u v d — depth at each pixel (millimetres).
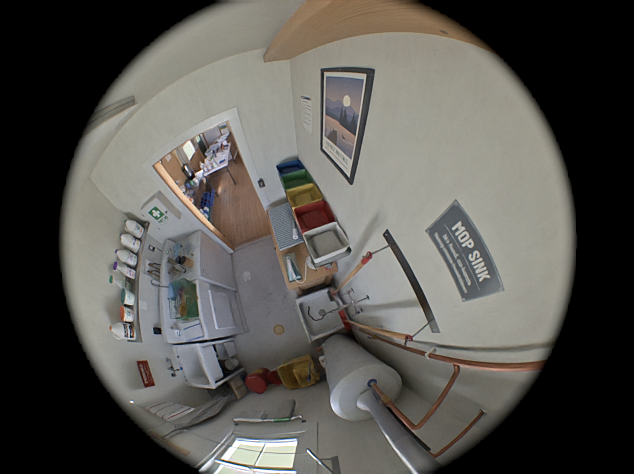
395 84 190
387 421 224
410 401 422
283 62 519
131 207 702
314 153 949
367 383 526
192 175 2132
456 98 94
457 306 260
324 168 892
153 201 817
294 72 574
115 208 496
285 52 314
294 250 1521
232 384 1013
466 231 211
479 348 155
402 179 358
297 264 1443
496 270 141
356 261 946
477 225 180
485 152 107
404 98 201
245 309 1978
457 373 178
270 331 1841
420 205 331
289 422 543
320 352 1709
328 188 966
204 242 1608
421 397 398
